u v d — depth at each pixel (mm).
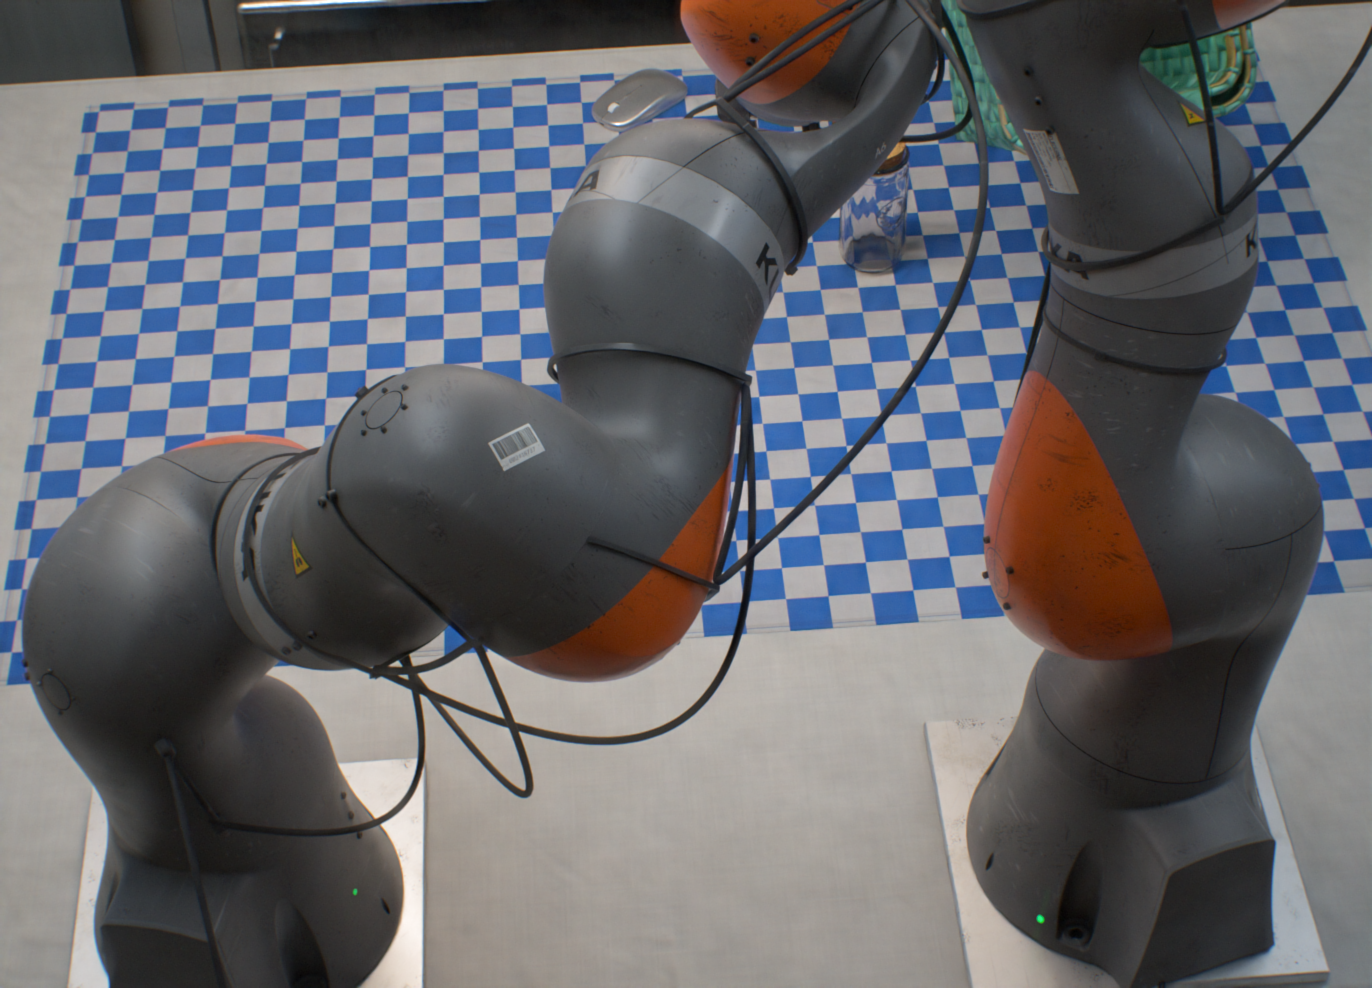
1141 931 1894
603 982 1967
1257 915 1919
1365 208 2628
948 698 2166
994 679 2180
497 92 2804
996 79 1609
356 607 1493
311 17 2895
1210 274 1632
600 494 1392
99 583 1673
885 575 2269
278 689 1897
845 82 1574
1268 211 2627
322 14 2893
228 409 2444
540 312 2536
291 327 2528
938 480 2354
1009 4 1563
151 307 2554
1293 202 2637
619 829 2073
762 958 1980
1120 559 1697
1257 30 2860
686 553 1438
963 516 2320
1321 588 2247
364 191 2683
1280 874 2011
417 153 2728
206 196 2682
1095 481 1682
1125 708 1852
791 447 2390
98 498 1722
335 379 2471
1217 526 1705
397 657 1562
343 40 2919
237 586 1562
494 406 1375
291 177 2702
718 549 1472
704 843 2061
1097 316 1656
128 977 1864
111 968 1860
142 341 2518
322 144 2743
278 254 2610
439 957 1987
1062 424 1688
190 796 1770
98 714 1690
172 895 1832
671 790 2101
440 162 2716
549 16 2914
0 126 2780
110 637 1666
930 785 2099
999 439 2391
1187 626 1734
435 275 2581
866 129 1544
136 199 2681
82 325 2537
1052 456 1694
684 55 2849
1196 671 1828
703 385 1460
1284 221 2615
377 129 2760
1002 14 1566
